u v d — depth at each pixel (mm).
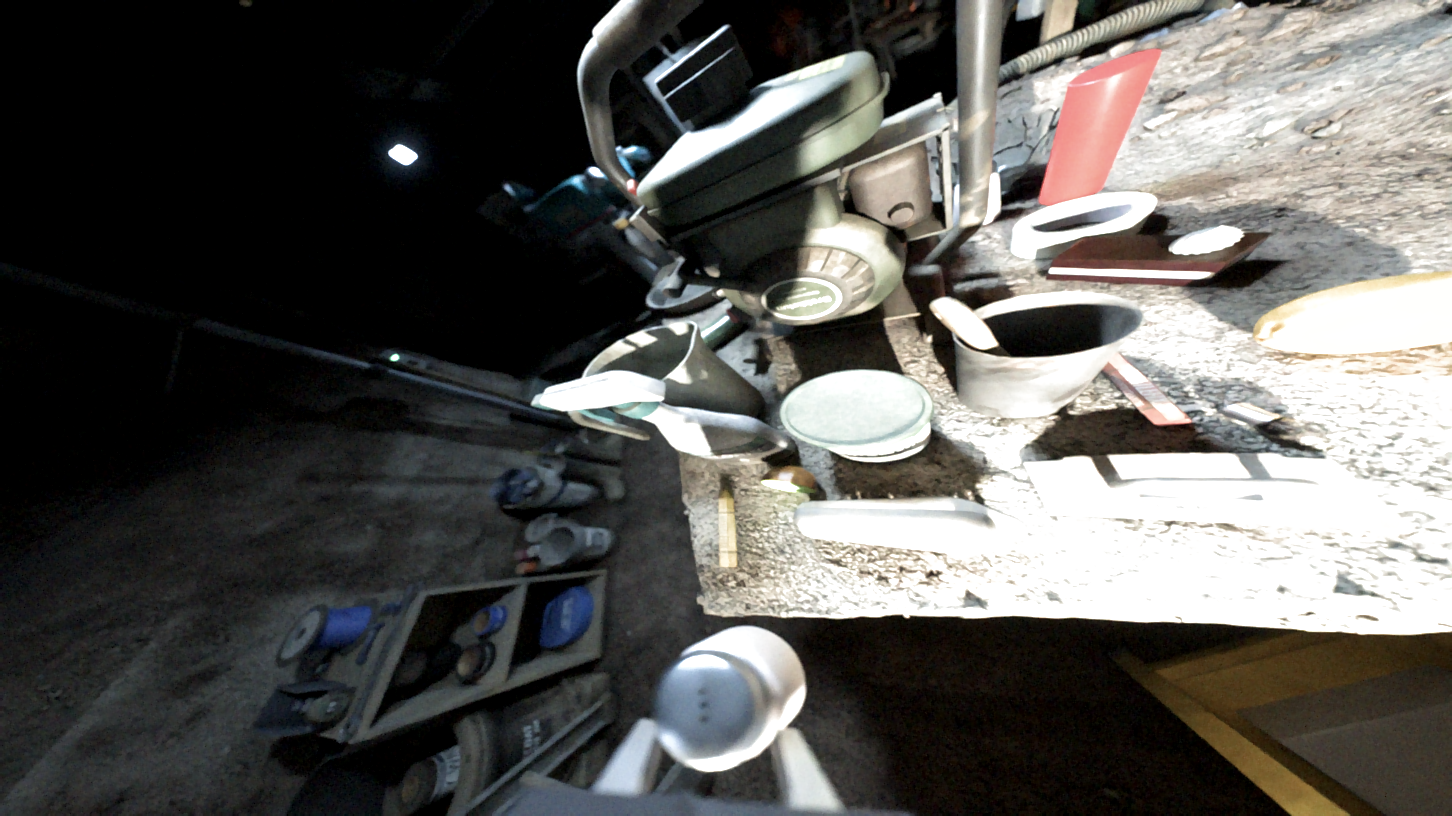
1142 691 671
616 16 243
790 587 312
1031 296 232
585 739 986
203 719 857
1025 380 234
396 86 1947
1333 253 281
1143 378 273
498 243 5913
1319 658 508
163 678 851
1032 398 262
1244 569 203
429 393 1820
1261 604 192
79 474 1002
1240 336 274
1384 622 205
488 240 5866
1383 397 220
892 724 797
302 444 1330
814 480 339
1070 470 260
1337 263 275
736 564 340
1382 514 189
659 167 276
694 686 118
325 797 812
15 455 1560
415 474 1546
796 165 241
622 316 3290
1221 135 402
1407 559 181
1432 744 398
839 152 233
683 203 283
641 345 433
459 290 4000
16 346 1123
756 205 280
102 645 820
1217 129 406
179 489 1054
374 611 975
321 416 1445
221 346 1443
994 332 275
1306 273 281
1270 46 430
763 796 821
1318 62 376
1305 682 502
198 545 1010
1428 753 396
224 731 868
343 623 921
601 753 1015
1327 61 374
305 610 1076
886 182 276
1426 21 363
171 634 892
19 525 887
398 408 1683
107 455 1056
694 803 73
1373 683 471
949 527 222
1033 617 800
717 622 1121
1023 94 582
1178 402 266
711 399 378
